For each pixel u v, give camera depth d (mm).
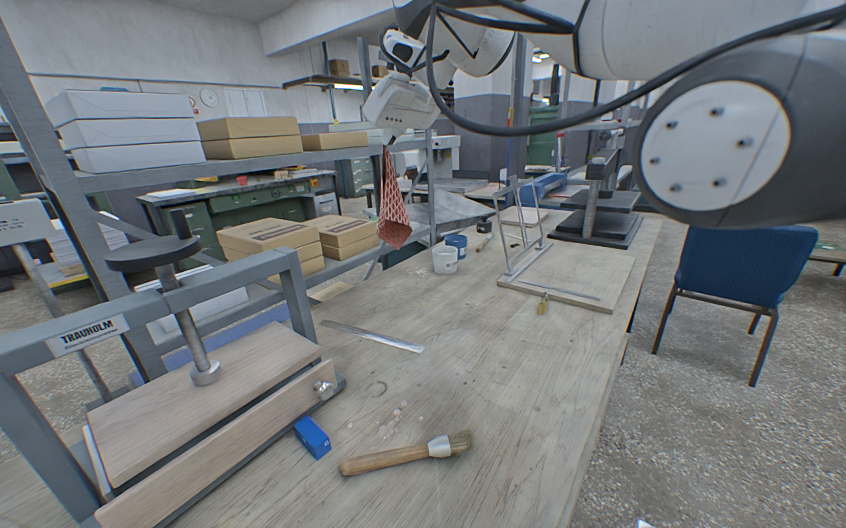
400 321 904
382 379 697
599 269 1095
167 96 733
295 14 5007
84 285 3573
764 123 153
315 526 442
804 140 146
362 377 706
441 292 1049
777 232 1535
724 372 1846
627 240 1322
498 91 3025
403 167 8662
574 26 264
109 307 432
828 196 153
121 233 3126
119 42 4388
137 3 4445
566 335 800
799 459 1368
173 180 739
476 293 1028
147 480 409
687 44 222
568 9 270
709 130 168
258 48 5733
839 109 139
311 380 580
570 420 573
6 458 1608
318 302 1126
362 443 556
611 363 699
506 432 559
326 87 6756
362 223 1313
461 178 3114
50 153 586
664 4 218
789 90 146
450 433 563
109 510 380
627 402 1694
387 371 719
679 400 1686
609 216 1559
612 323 834
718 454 1409
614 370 1584
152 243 467
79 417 1827
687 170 181
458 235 1343
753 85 155
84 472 460
